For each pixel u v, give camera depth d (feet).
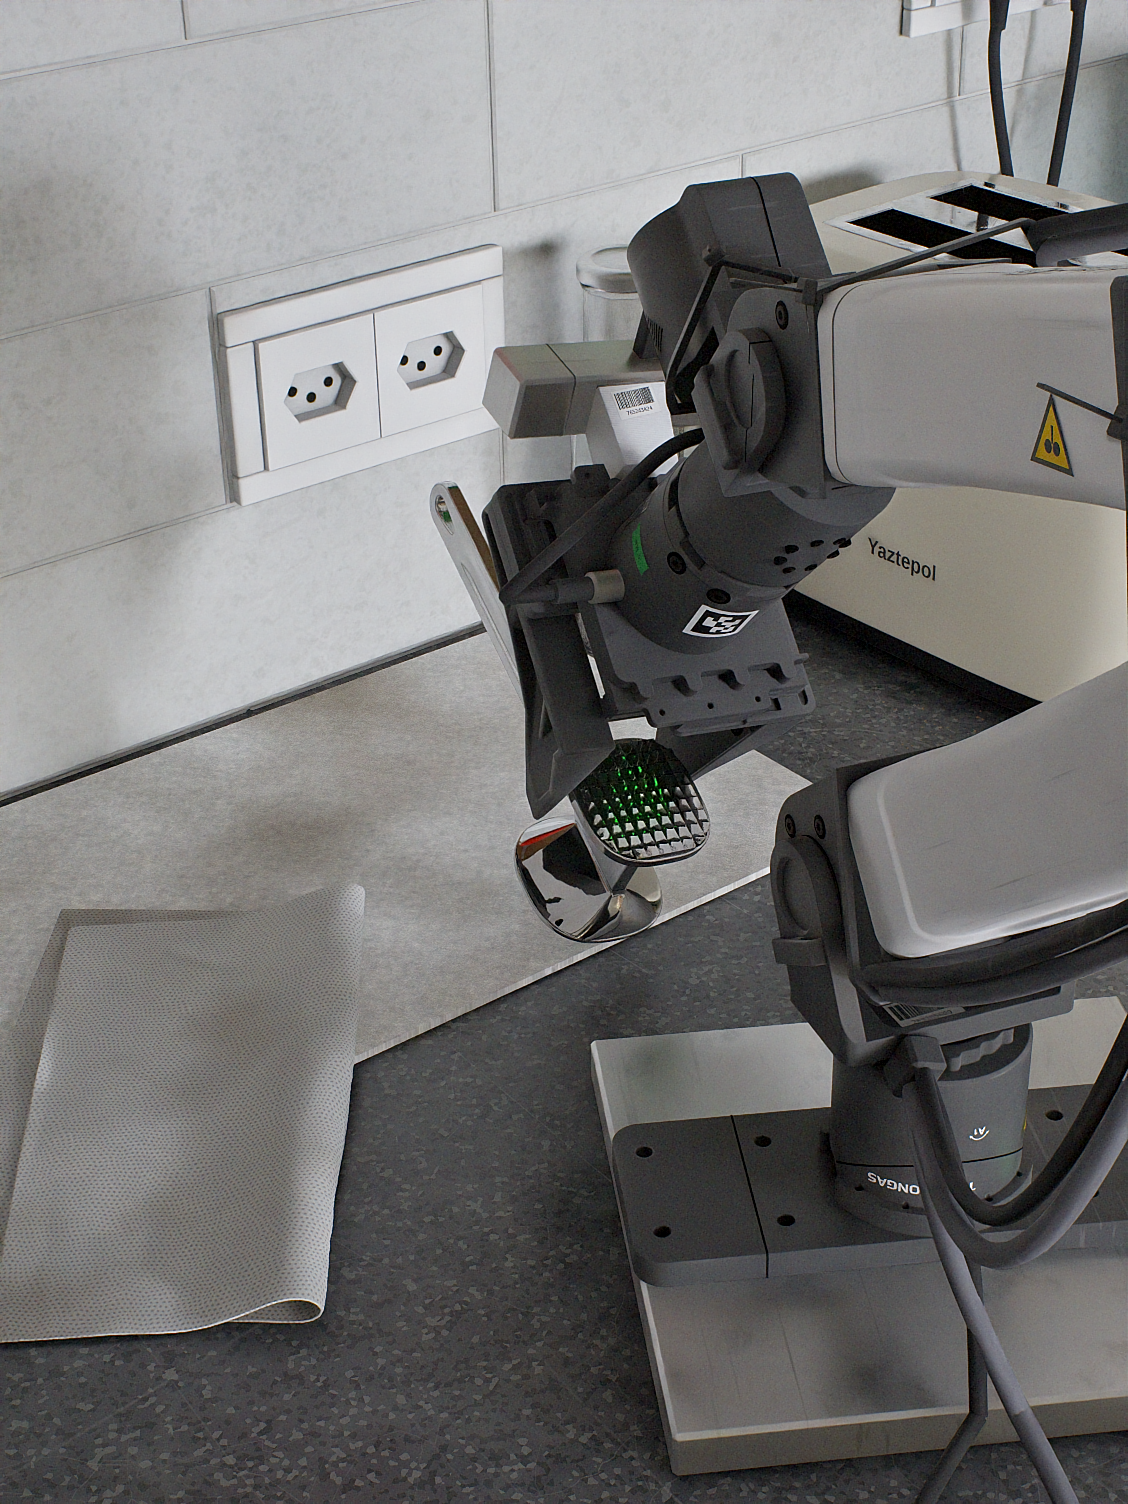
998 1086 2.462
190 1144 2.790
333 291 3.490
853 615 3.840
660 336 2.629
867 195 3.876
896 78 4.059
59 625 3.452
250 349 3.440
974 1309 2.280
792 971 2.509
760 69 3.865
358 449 3.627
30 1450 2.409
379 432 3.630
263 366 3.456
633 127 3.749
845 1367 2.408
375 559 3.765
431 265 3.581
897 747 3.593
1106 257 3.579
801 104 3.948
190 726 3.676
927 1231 2.520
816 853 2.432
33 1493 2.360
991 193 3.885
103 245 3.262
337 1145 2.764
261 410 3.490
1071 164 4.416
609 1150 2.751
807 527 2.522
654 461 2.675
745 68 3.844
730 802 3.441
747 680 2.821
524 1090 2.896
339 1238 2.673
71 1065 2.922
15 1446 2.414
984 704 3.703
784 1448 2.355
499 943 3.144
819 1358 2.420
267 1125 2.795
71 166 3.188
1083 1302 2.482
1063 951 1.901
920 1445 2.375
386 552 3.773
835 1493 2.341
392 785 3.499
